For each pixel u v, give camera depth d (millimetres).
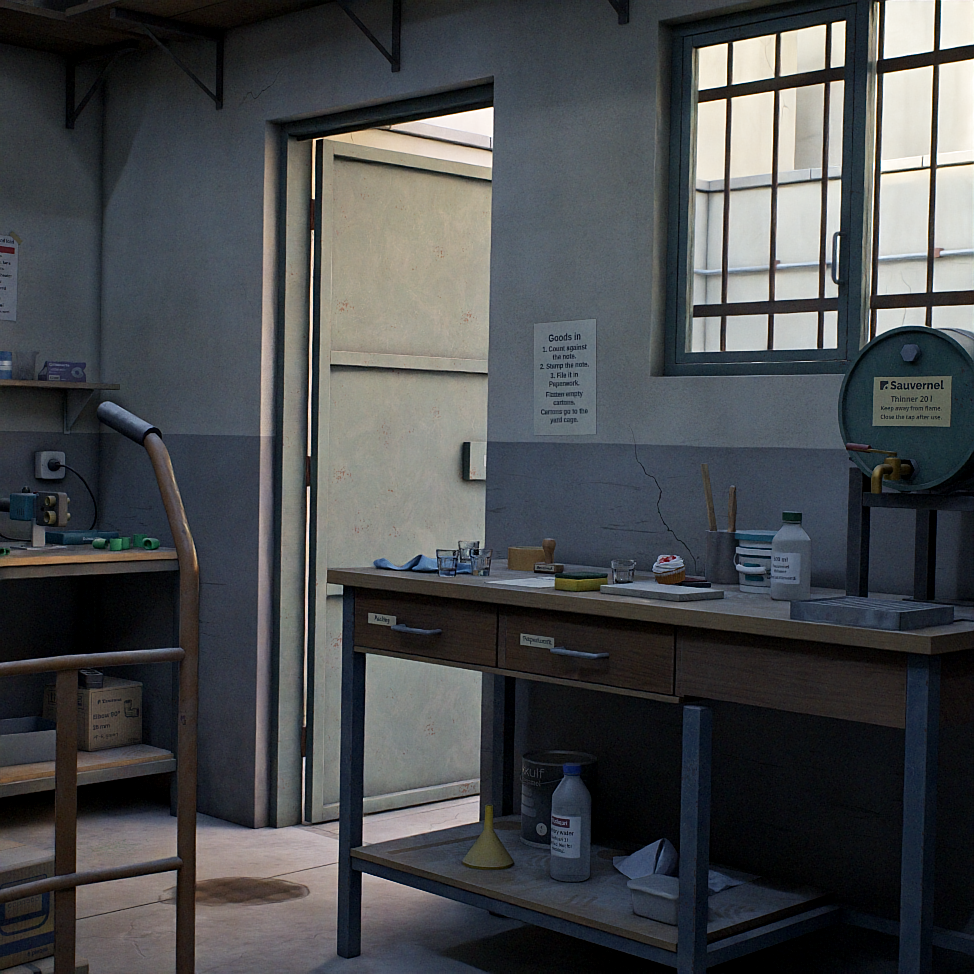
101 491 5376
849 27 3431
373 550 5027
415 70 4292
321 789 4884
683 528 3688
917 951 2644
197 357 4990
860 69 3411
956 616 2844
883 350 2878
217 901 4069
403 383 5082
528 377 4019
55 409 5268
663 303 3776
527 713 4034
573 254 3911
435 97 4320
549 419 3970
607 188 3834
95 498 5384
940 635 2608
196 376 4995
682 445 3687
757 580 3256
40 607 5258
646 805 3772
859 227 3417
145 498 5196
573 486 3919
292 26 4650
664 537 3726
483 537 5337
